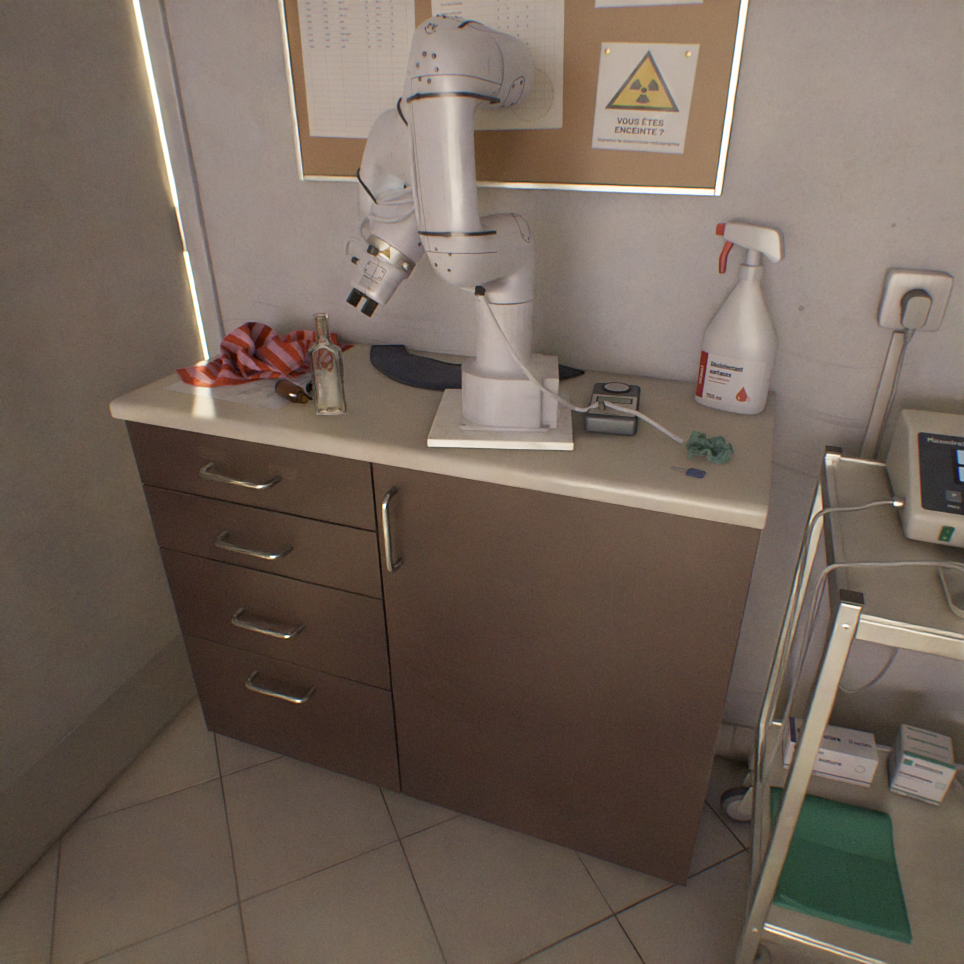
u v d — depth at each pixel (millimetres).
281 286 1422
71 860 1348
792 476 1235
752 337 1035
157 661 1566
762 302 1027
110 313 1308
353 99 1192
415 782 1339
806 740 829
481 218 881
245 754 1569
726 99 1010
